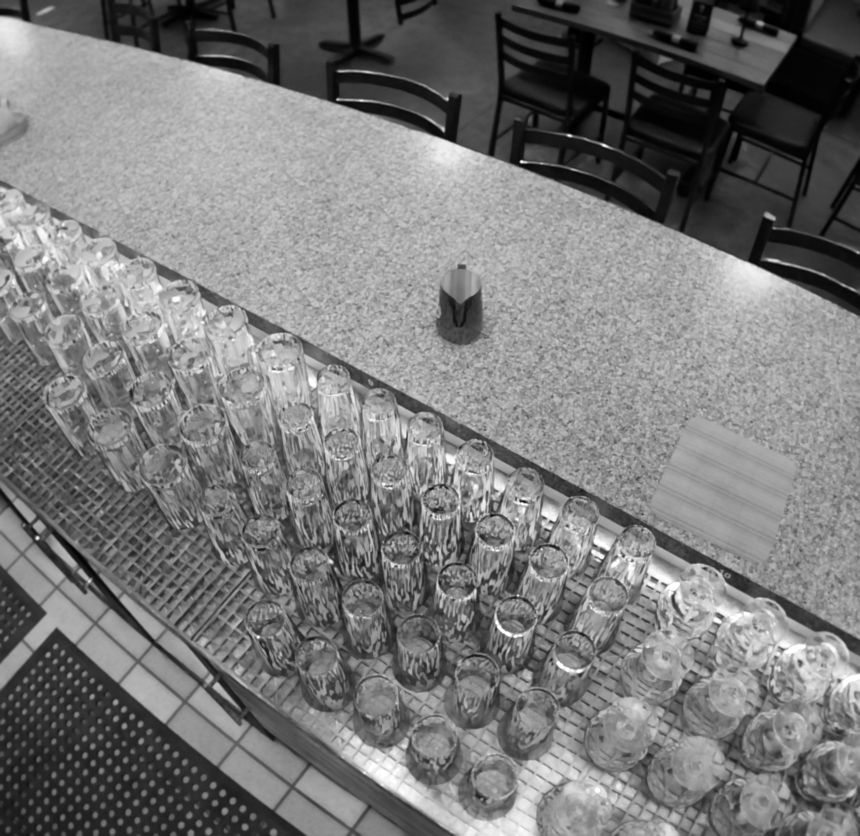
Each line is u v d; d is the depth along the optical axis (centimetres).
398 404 134.7
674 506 116.1
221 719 197.4
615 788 100.2
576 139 188.8
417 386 131.6
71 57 222.3
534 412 128.0
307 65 426.2
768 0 468.3
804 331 140.5
